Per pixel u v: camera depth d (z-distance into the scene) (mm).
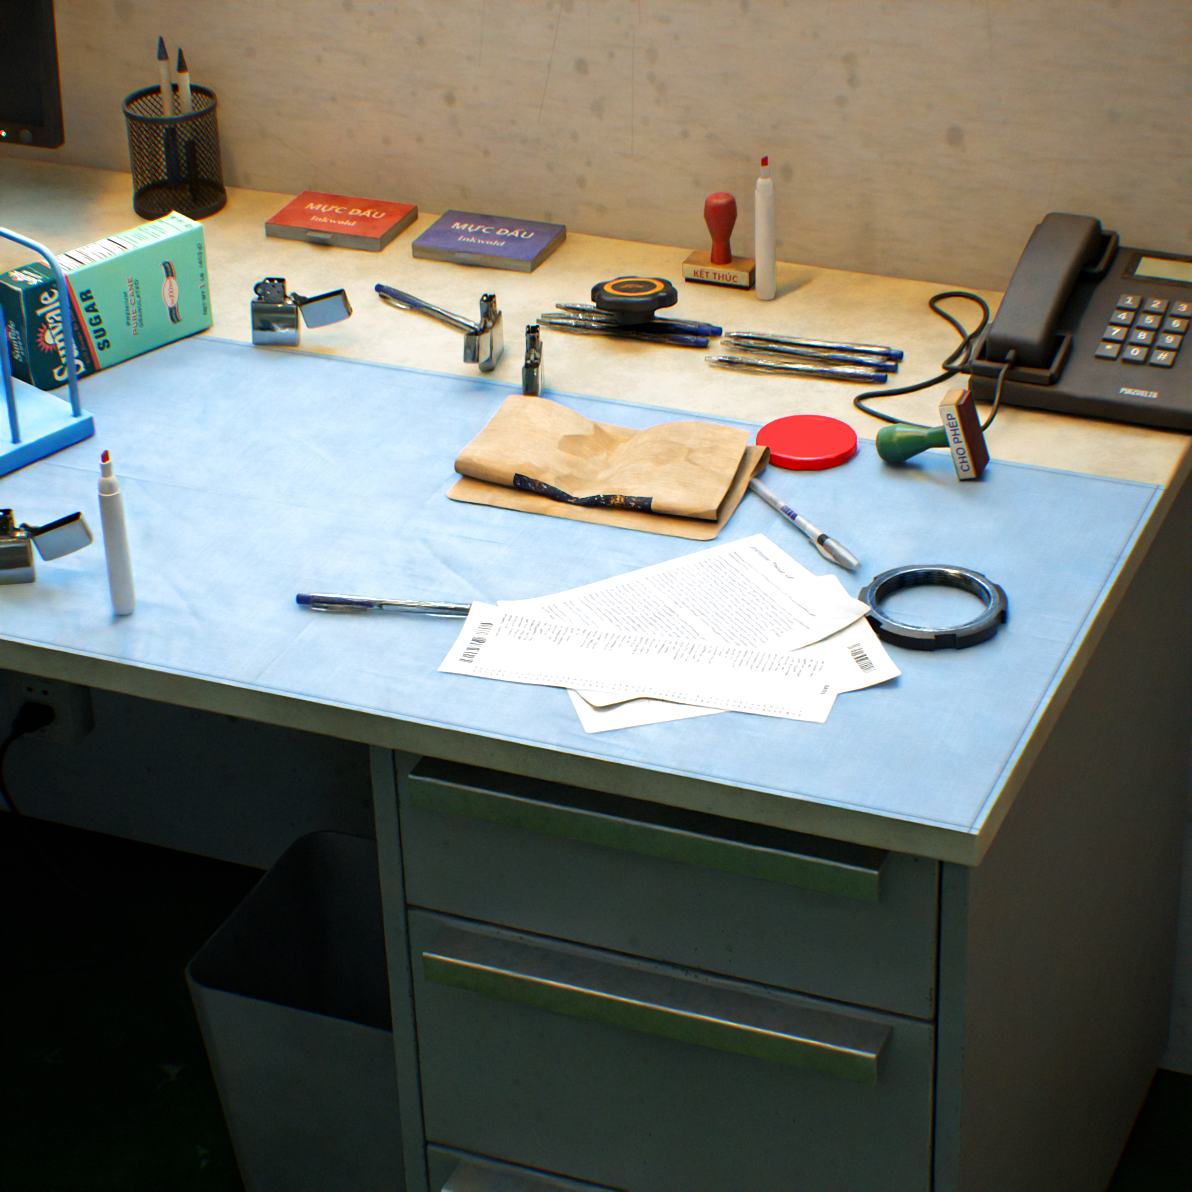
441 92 2670
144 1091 2889
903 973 2018
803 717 1997
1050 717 2013
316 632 2112
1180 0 2373
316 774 3102
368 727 2033
